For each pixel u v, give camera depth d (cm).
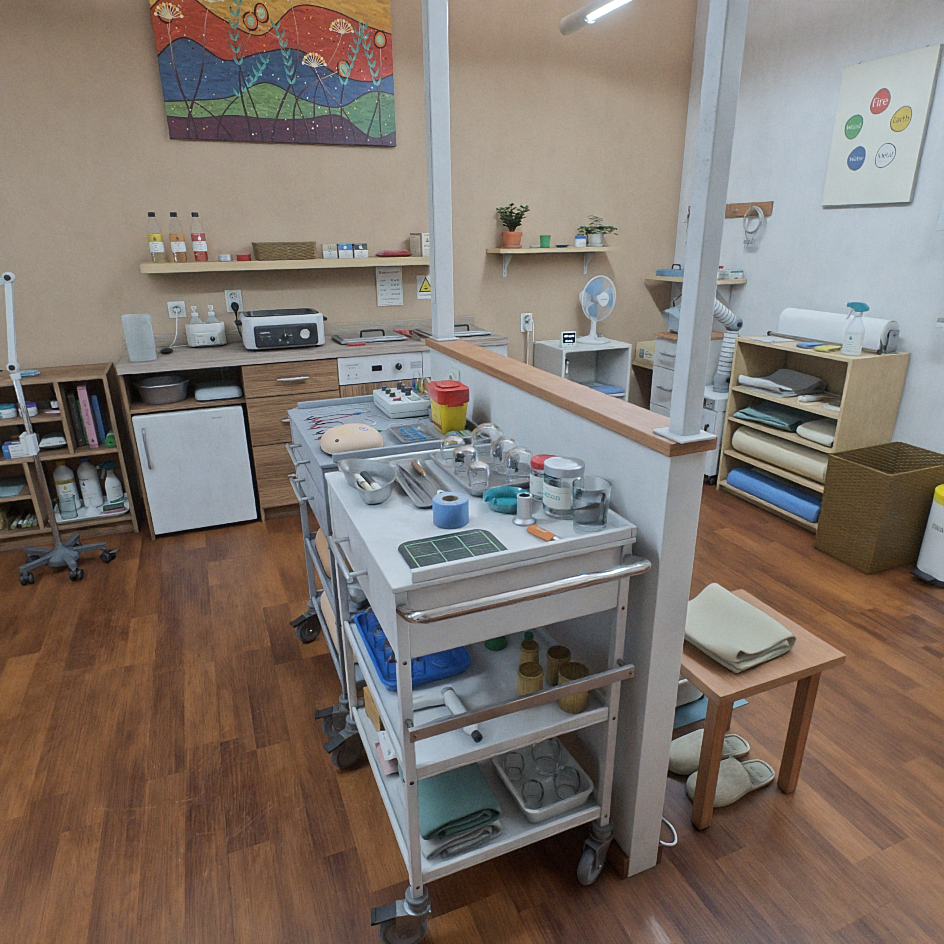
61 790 175.7
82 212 304.9
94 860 155.8
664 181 414.7
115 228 311.8
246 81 310.0
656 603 124.8
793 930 138.5
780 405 353.4
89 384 315.5
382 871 152.6
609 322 432.7
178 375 329.1
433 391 181.9
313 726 197.9
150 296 326.6
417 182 357.8
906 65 279.5
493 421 184.5
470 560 109.0
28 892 148.2
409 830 124.1
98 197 305.3
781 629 156.1
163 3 288.8
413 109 345.1
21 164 290.6
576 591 121.2
